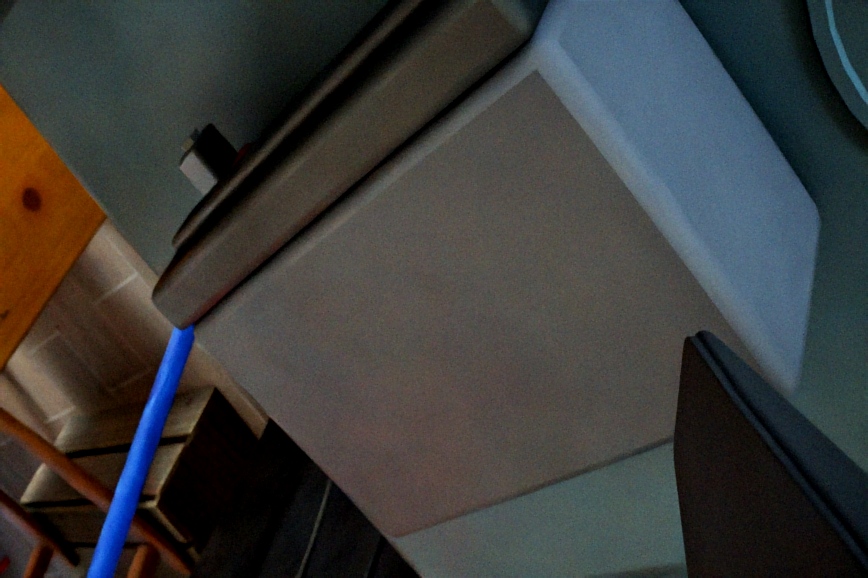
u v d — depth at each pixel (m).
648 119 0.185
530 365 0.223
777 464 0.076
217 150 0.276
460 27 0.173
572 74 0.174
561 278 0.202
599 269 0.196
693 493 0.094
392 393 0.252
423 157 0.198
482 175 0.194
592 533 0.351
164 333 1.809
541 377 0.224
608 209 0.186
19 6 0.303
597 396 0.220
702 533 0.091
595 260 0.195
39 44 0.311
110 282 1.782
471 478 0.261
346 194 0.217
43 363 2.119
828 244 0.234
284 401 0.276
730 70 0.217
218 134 0.278
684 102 0.196
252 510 1.058
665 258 0.188
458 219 0.204
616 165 0.179
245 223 0.232
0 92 0.943
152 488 1.729
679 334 0.198
